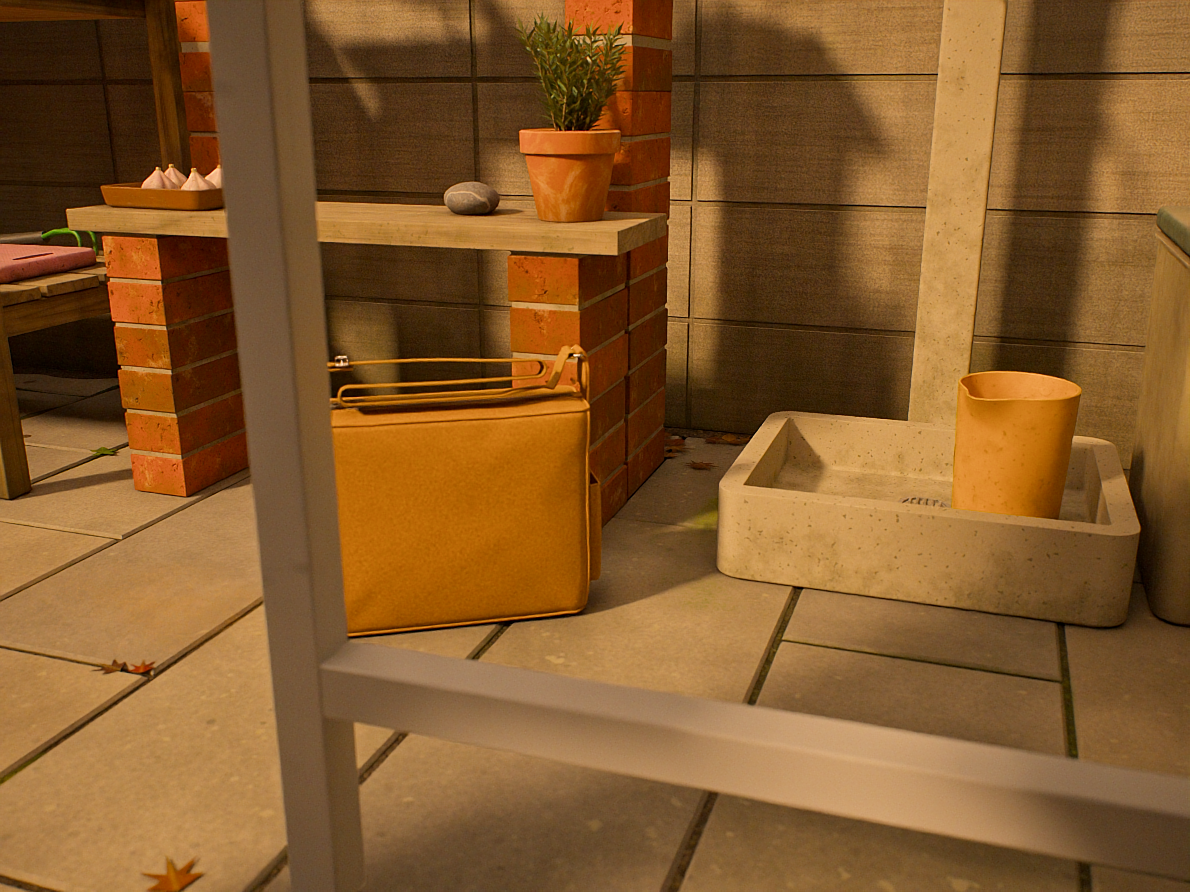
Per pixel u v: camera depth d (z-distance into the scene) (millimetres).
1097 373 1777
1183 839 591
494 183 2021
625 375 1638
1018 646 1240
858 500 1348
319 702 753
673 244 1944
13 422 1682
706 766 671
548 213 1441
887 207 1814
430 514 1222
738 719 678
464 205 1501
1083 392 1792
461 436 1209
